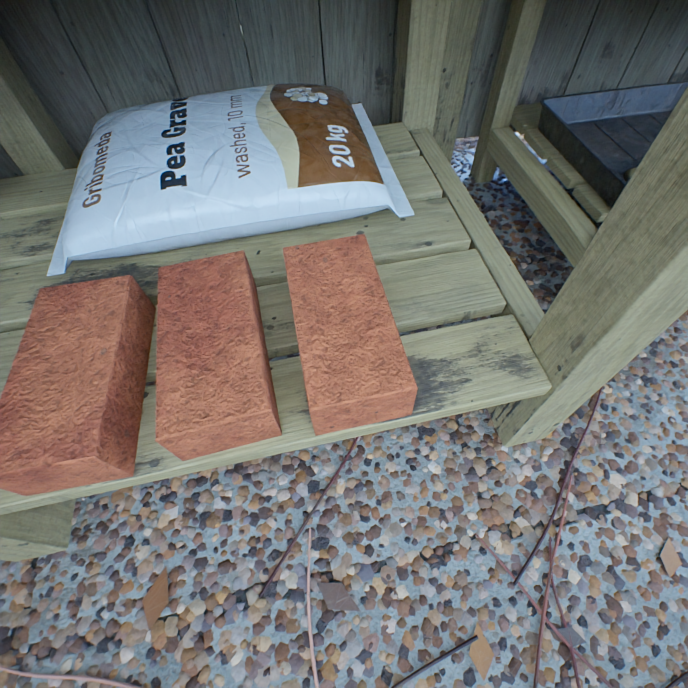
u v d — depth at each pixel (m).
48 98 0.693
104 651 0.456
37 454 0.326
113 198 0.482
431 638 0.458
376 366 0.370
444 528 0.524
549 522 0.520
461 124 0.910
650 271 0.279
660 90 0.785
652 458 0.570
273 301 0.498
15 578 0.500
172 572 0.500
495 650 0.449
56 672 0.445
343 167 0.515
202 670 0.445
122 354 0.394
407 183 0.631
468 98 0.862
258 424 0.362
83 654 0.455
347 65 0.757
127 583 0.495
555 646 0.452
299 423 0.406
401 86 0.716
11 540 0.437
